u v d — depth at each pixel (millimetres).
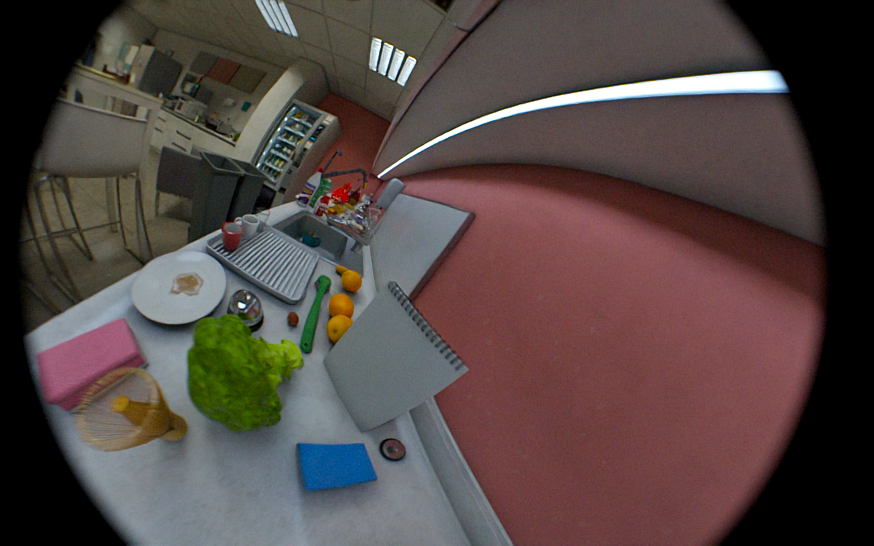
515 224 289
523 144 255
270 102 759
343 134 2147
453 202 506
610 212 129
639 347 55
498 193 360
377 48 526
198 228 370
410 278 470
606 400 60
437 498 76
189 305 70
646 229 73
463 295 322
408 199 847
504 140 287
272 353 132
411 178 1140
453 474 109
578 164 176
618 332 87
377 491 69
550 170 248
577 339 131
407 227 662
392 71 875
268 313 225
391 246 706
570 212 195
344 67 827
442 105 275
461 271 355
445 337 307
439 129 405
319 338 284
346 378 206
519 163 335
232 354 54
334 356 232
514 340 204
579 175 185
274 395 82
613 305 104
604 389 70
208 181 297
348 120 2021
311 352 241
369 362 199
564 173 217
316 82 999
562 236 200
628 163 75
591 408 69
